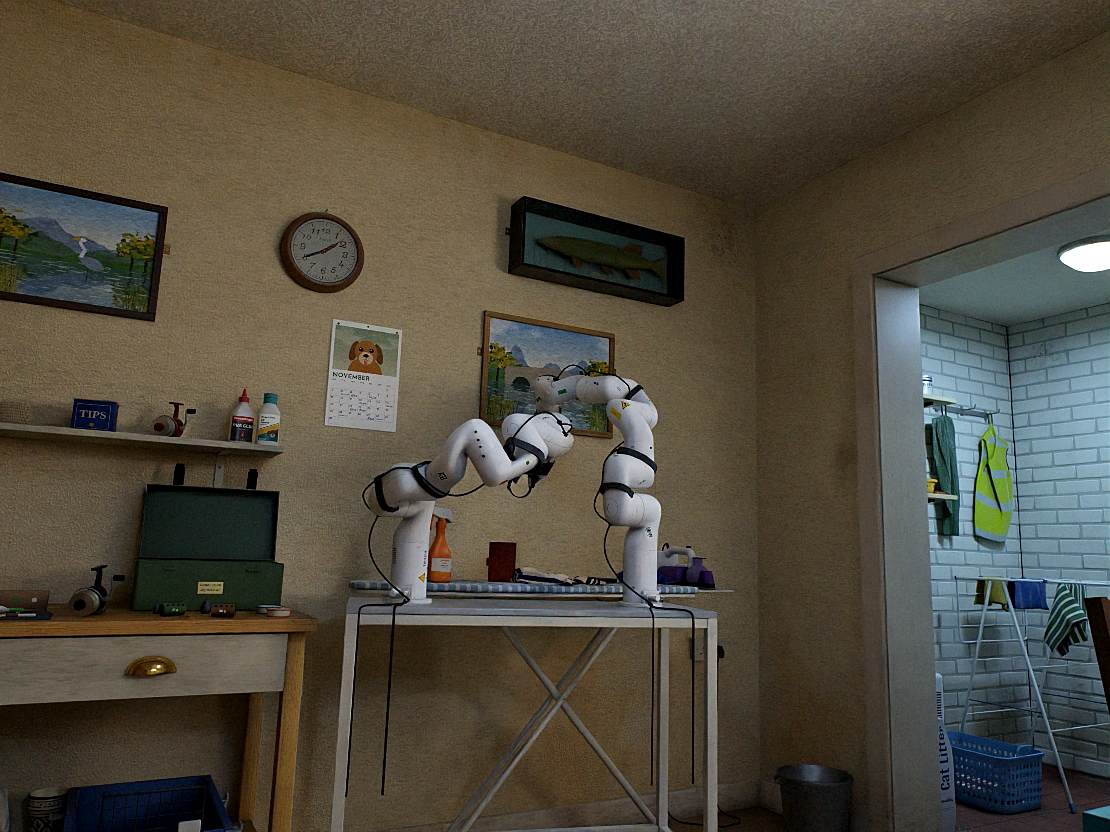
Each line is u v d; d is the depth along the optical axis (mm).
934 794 2838
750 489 3465
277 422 2454
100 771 2211
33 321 2274
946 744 2976
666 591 2652
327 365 2658
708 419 3404
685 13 2377
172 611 1927
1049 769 3989
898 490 2955
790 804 2779
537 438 2044
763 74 2665
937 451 4040
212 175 2561
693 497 3312
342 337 2689
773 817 3113
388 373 2749
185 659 1844
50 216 2321
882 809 2755
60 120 2373
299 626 1961
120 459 2333
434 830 2612
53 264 2309
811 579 3163
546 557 2953
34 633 1704
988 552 4194
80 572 2249
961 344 4308
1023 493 4344
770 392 3477
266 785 2405
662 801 2363
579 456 3076
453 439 1972
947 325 4275
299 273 2610
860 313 3066
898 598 2881
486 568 2834
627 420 2333
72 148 2379
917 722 2845
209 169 2559
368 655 2599
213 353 2493
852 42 2486
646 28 2451
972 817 3191
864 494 2957
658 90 2776
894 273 3011
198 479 2425
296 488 2559
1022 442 4381
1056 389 4251
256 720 2352
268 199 2636
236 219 2579
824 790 2723
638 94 2803
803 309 3359
